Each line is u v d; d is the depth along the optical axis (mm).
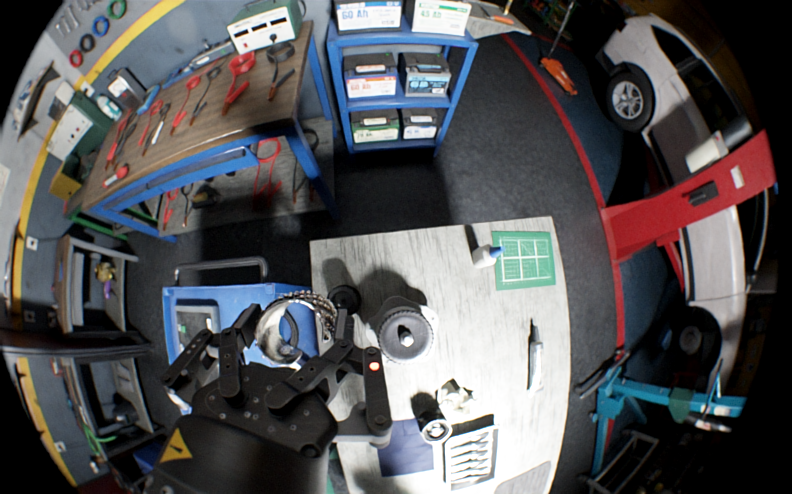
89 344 528
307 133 1323
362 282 445
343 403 383
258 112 529
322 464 62
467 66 767
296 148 673
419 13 559
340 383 124
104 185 460
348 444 357
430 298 439
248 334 144
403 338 332
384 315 388
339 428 83
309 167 797
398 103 999
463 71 797
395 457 349
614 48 1015
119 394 758
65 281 425
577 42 2294
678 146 715
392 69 849
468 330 423
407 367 405
